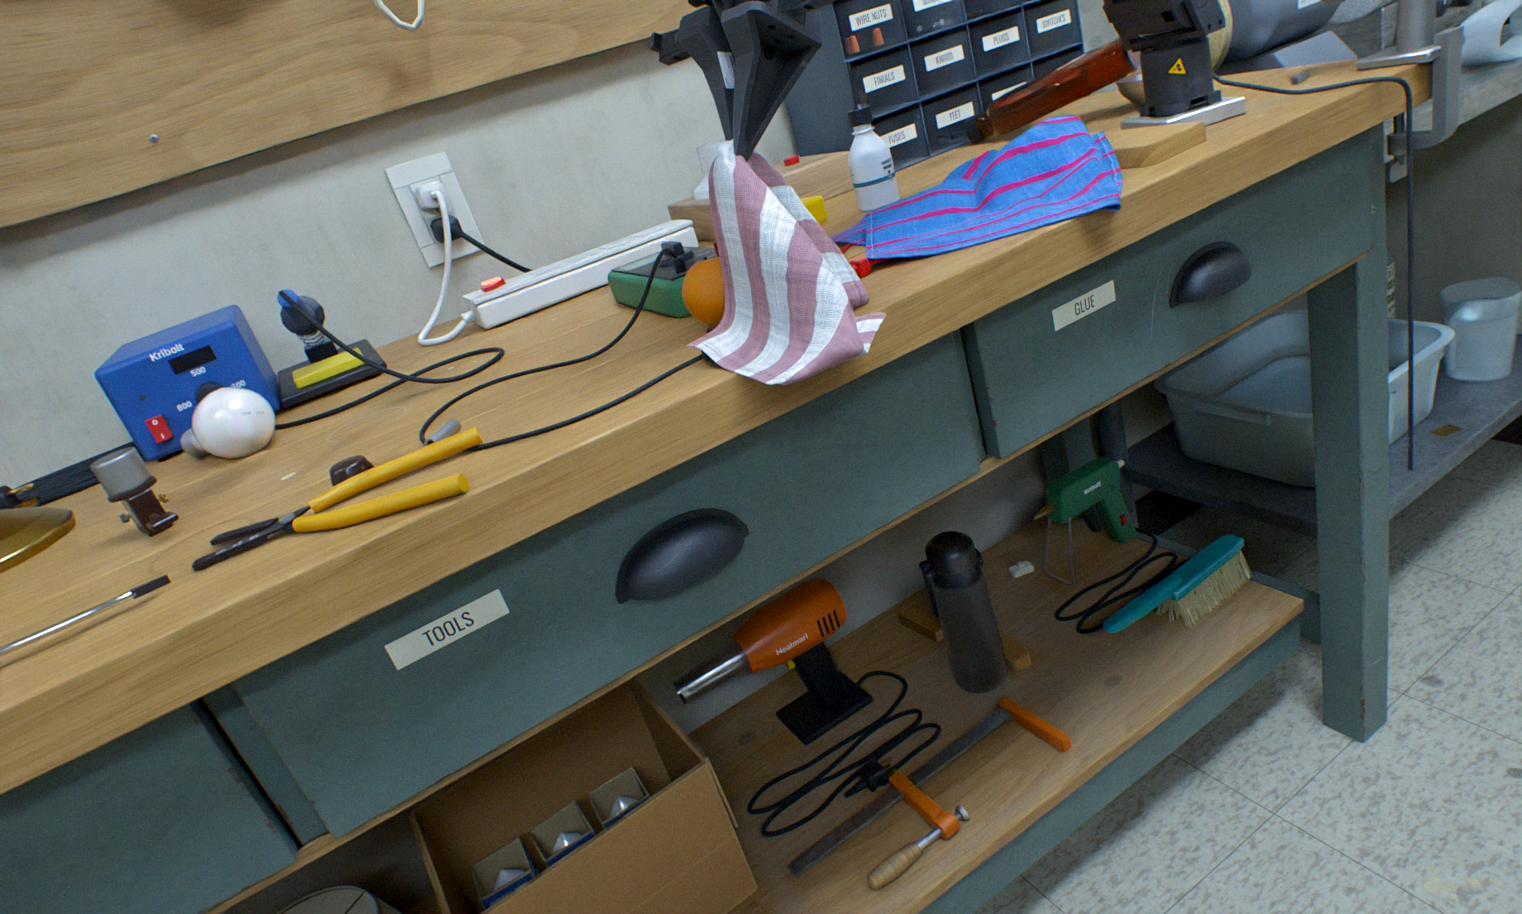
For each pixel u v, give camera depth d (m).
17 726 0.411
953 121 1.134
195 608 0.450
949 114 1.129
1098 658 1.216
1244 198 0.801
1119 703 1.133
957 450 0.704
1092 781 1.080
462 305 1.063
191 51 0.858
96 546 0.607
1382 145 0.928
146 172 0.863
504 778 1.070
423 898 1.167
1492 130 1.552
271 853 0.517
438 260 1.034
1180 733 1.149
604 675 0.596
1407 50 0.835
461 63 0.977
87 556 0.591
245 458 0.712
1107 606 1.308
